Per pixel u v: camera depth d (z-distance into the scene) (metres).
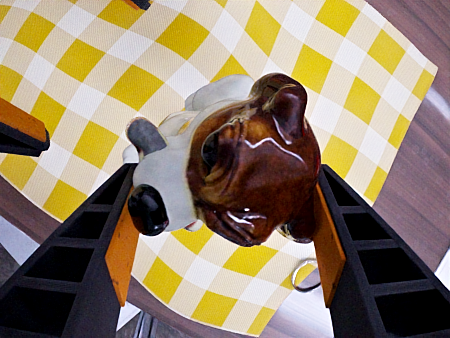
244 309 0.294
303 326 0.302
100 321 0.063
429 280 0.060
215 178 0.070
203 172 0.076
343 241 0.071
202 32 0.264
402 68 0.275
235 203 0.074
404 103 0.278
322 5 0.265
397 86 0.276
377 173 0.285
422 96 0.278
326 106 0.276
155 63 0.264
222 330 0.298
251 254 0.289
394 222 0.294
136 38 0.261
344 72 0.273
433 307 0.058
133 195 0.074
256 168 0.073
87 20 0.257
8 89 0.260
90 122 0.268
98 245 0.070
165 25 0.261
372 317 0.054
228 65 0.268
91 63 0.262
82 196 0.275
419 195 0.292
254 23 0.265
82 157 0.271
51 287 0.060
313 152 0.080
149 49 0.263
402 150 0.286
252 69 0.269
